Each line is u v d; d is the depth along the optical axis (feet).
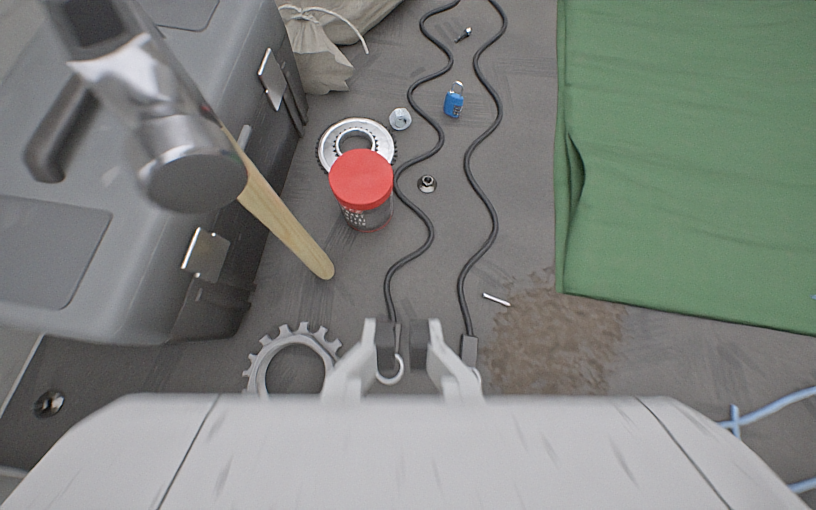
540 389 1.211
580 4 1.880
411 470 0.254
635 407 0.307
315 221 1.402
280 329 1.230
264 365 1.169
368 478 0.248
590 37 1.799
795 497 0.233
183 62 0.916
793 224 1.455
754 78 1.737
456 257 1.369
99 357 1.199
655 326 1.301
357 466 0.256
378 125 1.554
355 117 1.569
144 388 1.170
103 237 0.742
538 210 1.454
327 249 1.363
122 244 0.738
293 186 1.454
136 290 0.730
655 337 1.287
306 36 1.421
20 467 1.081
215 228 0.965
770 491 0.235
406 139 1.555
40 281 0.698
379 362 0.431
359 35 1.567
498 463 0.259
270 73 1.108
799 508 0.226
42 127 0.759
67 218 0.747
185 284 0.873
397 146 1.540
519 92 1.671
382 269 1.342
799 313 1.326
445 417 0.293
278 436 0.276
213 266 0.960
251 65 1.024
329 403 0.308
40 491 0.238
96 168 0.798
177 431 0.279
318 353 1.169
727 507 0.233
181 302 0.867
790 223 1.458
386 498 0.237
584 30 1.816
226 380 1.187
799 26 1.790
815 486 1.137
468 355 1.214
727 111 1.662
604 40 1.795
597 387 1.218
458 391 0.346
